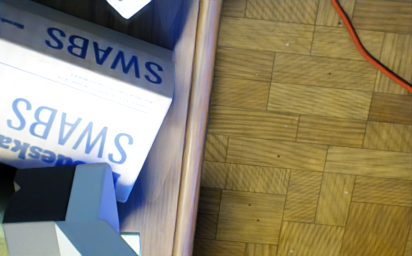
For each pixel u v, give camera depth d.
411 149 1.385
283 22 1.300
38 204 0.183
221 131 1.378
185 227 0.597
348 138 1.379
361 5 1.286
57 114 0.512
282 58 1.324
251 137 1.382
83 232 0.176
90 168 0.190
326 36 1.308
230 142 1.386
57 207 0.182
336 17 1.295
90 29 0.529
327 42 1.312
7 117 0.514
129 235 0.522
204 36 0.538
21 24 0.508
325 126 1.371
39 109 0.511
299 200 1.428
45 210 0.181
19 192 0.186
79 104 0.509
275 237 1.460
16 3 0.522
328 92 1.346
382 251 1.467
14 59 0.498
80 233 0.175
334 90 1.345
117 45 0.524
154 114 0.511
